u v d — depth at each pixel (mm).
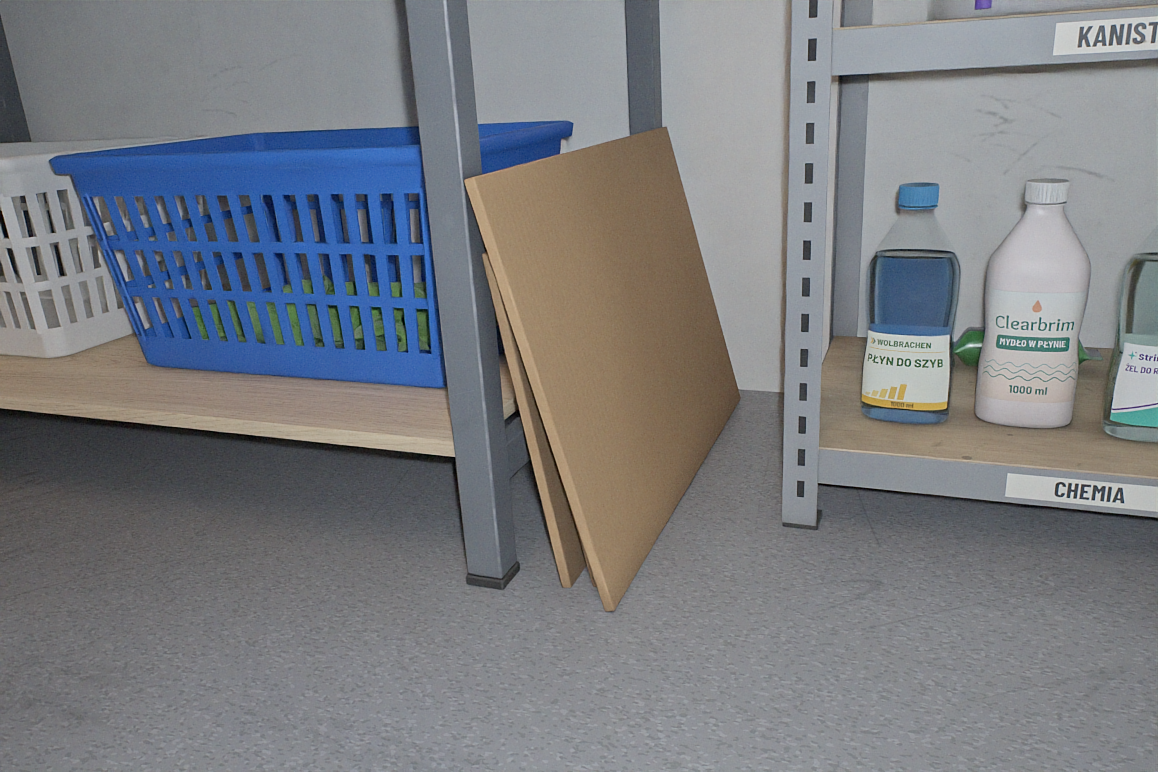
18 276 1692
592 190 1025
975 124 1232
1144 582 886
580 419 891
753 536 1016
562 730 733
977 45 811
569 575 929
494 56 1444
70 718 782
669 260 1228
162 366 1219
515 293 817
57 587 996
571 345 903
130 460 1335
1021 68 1191
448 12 759
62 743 752
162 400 1086
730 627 854
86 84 1756
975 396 1044
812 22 850
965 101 1227
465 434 891
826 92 866
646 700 762
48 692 818
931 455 953
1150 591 871
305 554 1035
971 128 1235
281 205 1030
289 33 1562
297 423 985
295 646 864
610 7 1354
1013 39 799
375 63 1522
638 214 1149
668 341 1166
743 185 1370
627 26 1283
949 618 848
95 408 1085
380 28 1498
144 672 839
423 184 955
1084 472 900
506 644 848
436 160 804
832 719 727
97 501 1205
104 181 1109
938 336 991
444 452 920
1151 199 1187
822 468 994
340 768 706
